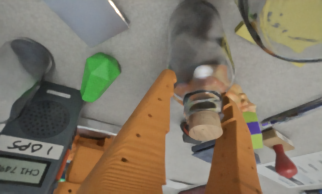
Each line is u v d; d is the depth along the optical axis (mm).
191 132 87
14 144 165
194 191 544
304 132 277
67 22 146
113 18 142
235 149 85
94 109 254
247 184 74
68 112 201
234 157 82
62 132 187
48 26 159
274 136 258
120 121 276
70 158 323
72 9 138
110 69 168
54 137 181
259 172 423
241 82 201
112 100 237
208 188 85
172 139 314
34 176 157
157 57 180
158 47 171
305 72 186
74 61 188
